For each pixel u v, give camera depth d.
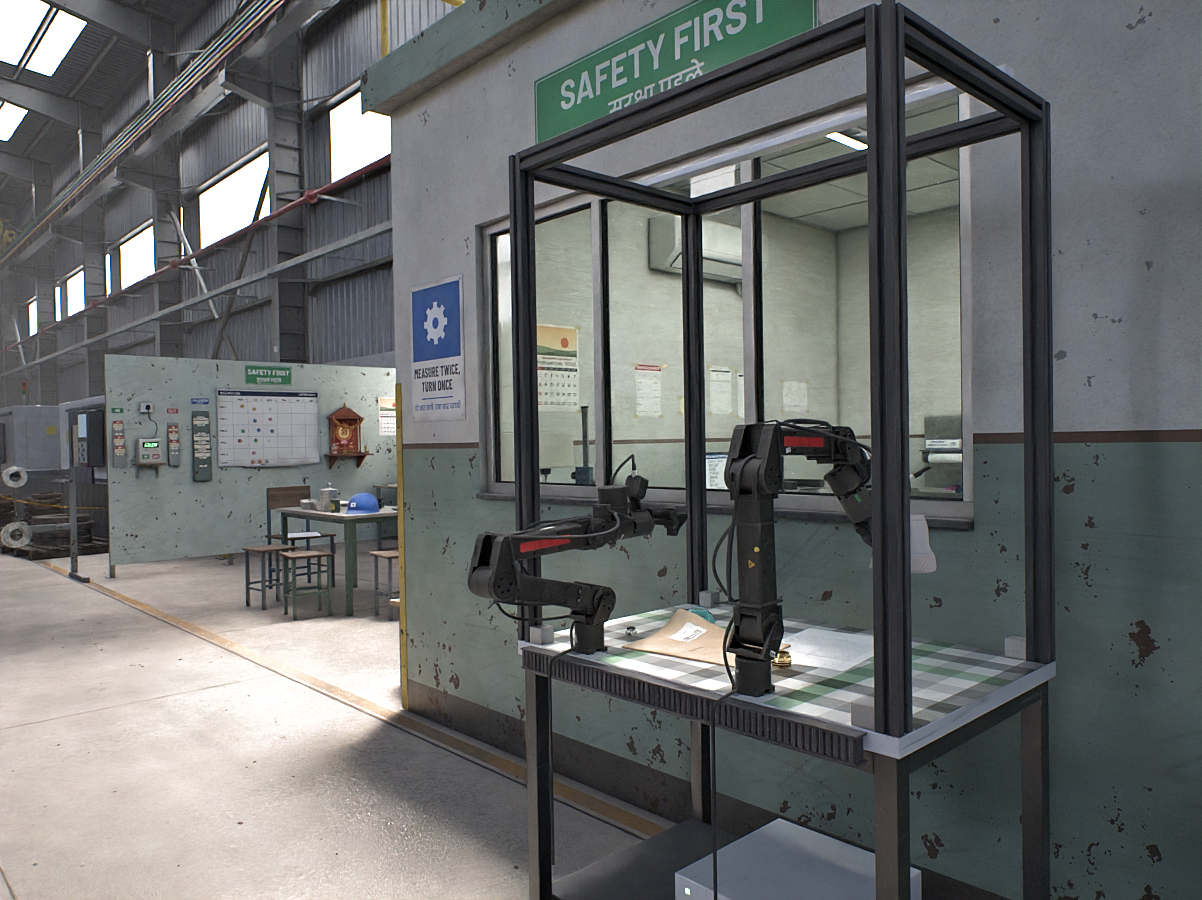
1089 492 1.848
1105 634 1.832
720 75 1.443
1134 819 1.800
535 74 3.177
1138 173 1.766
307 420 9.501
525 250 1.855
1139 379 1.774
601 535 1.609
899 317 1.246
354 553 7.379
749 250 2.530
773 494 1.475
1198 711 1.713
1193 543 1.712
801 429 1.449
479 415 3.498
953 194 5.351
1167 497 1.743
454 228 3.588
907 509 1.251
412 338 3.846
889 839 1.261
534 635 1.849
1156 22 1.736
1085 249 1.842
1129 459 1.791
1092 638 1.850
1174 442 1.731
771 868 1.746
